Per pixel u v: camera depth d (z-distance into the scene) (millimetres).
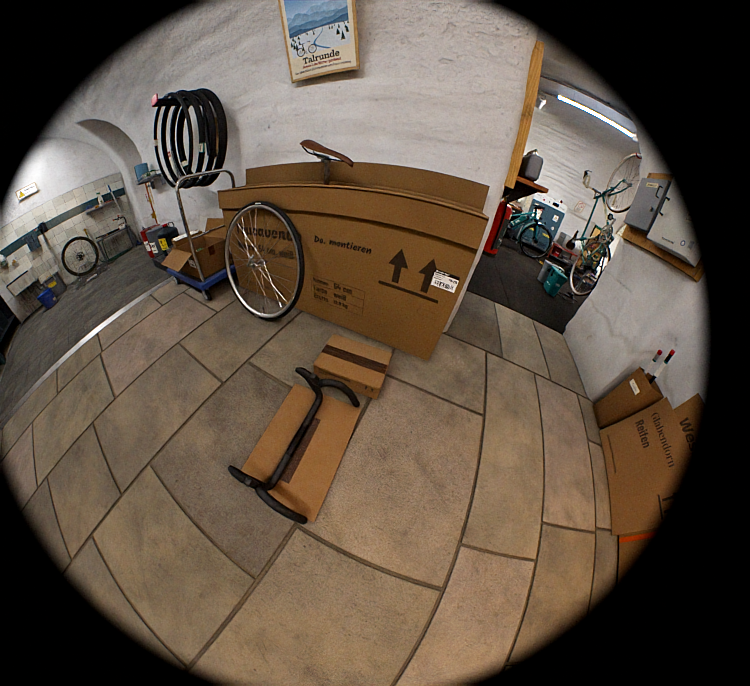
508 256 2713
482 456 654
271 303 1304
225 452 636
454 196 668
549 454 611
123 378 782
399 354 1037
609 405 618
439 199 697
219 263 1291
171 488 494
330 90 578
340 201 703
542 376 949
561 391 859
